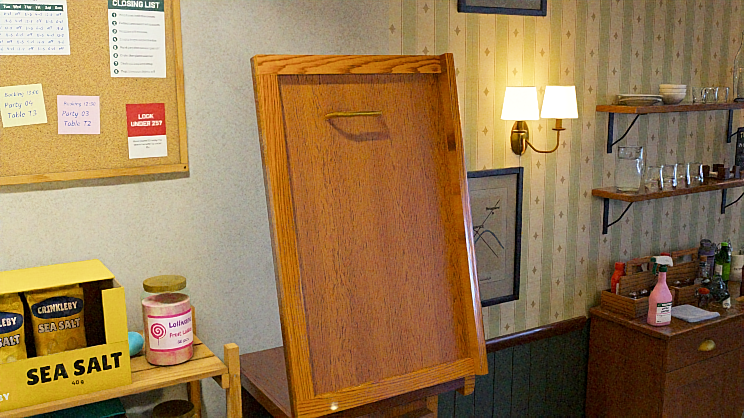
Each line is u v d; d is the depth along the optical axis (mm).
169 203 2075
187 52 2031
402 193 2006
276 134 1805
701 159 3303
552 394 3040
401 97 2019
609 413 3017
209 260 2165
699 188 3005
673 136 3173
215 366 1824
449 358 2061
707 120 3280
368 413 1964
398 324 1981
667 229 3257
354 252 1923
